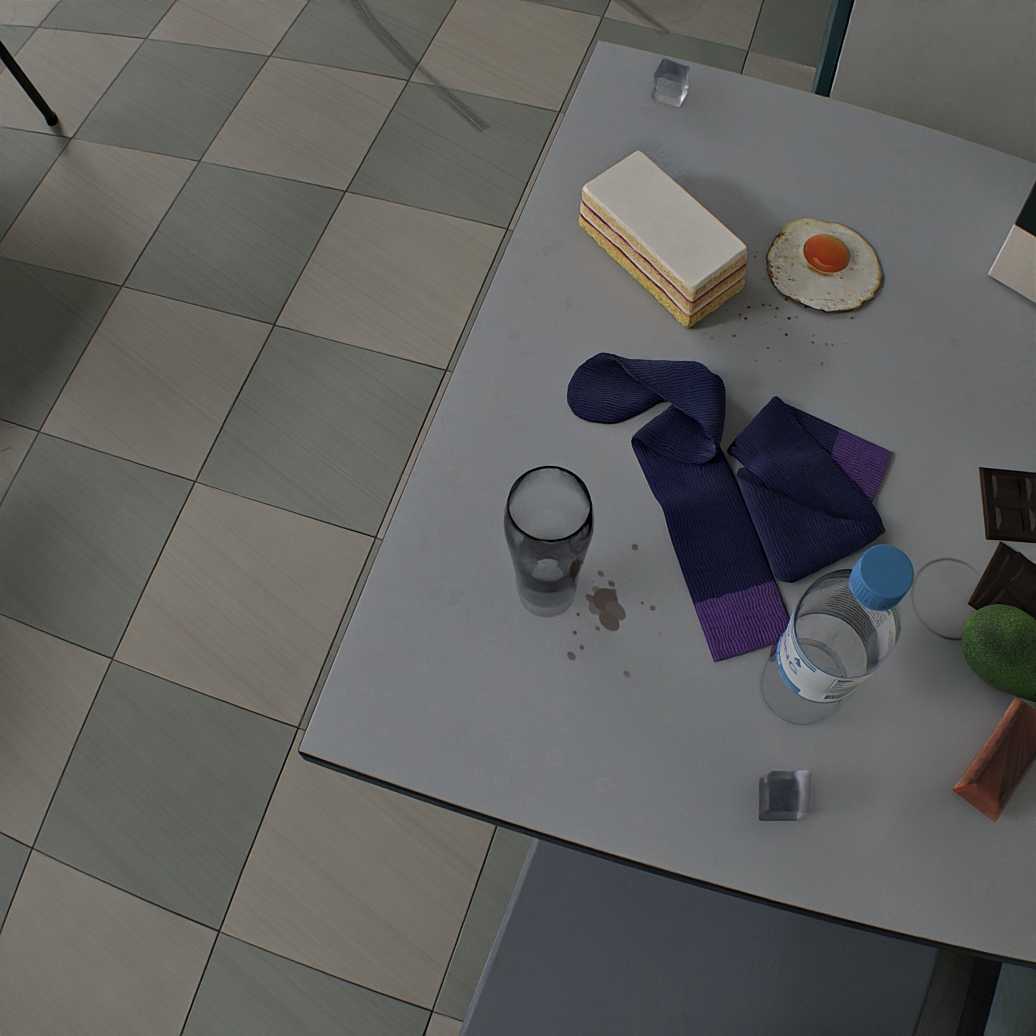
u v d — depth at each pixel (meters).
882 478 0.844
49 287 1.854
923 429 0.863
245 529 1.649
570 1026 0.931
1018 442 0.858
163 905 1.407
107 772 1.487
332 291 1.836
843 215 0.959
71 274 1.866
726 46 2.101
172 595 1.604
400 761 0.753
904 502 0.835
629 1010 0.936
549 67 2.069
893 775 0.744
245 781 1.485
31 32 2.176
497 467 0.850
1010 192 0.977
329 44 2.109
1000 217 0.962
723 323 0.907
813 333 0.903
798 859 0.721
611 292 0.920
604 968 0.954
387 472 1.689
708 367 0.888
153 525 1.652
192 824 1.457
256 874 1.429
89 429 1.727
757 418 0.854
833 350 0.895
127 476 1.689
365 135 1.993
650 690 0.774
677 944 0.962
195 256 1.875
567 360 0.891
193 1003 1.350
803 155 0.990
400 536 0.826
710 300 0.892
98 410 1.742
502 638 0.791
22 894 1.407
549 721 0.765
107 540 1.642
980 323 0.909
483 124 2.001
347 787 1.482
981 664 0.743
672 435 0.852
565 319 0.908
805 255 0.926
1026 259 0.884
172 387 1.758
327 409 1.737
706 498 0.830
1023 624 0.732
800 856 0.721
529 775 0.749
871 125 1.010
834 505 0.825
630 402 0.868
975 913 0.699
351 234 1.889
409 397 1.745
